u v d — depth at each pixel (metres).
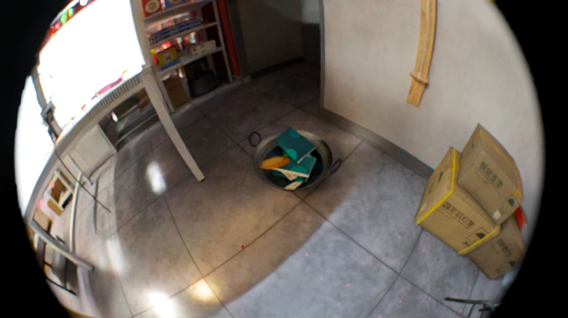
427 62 0.477
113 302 0.335
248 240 0.697
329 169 0.789
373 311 0.399
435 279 0.392
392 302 0.401
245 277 0.577
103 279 0.420
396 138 0.874
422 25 0.379
